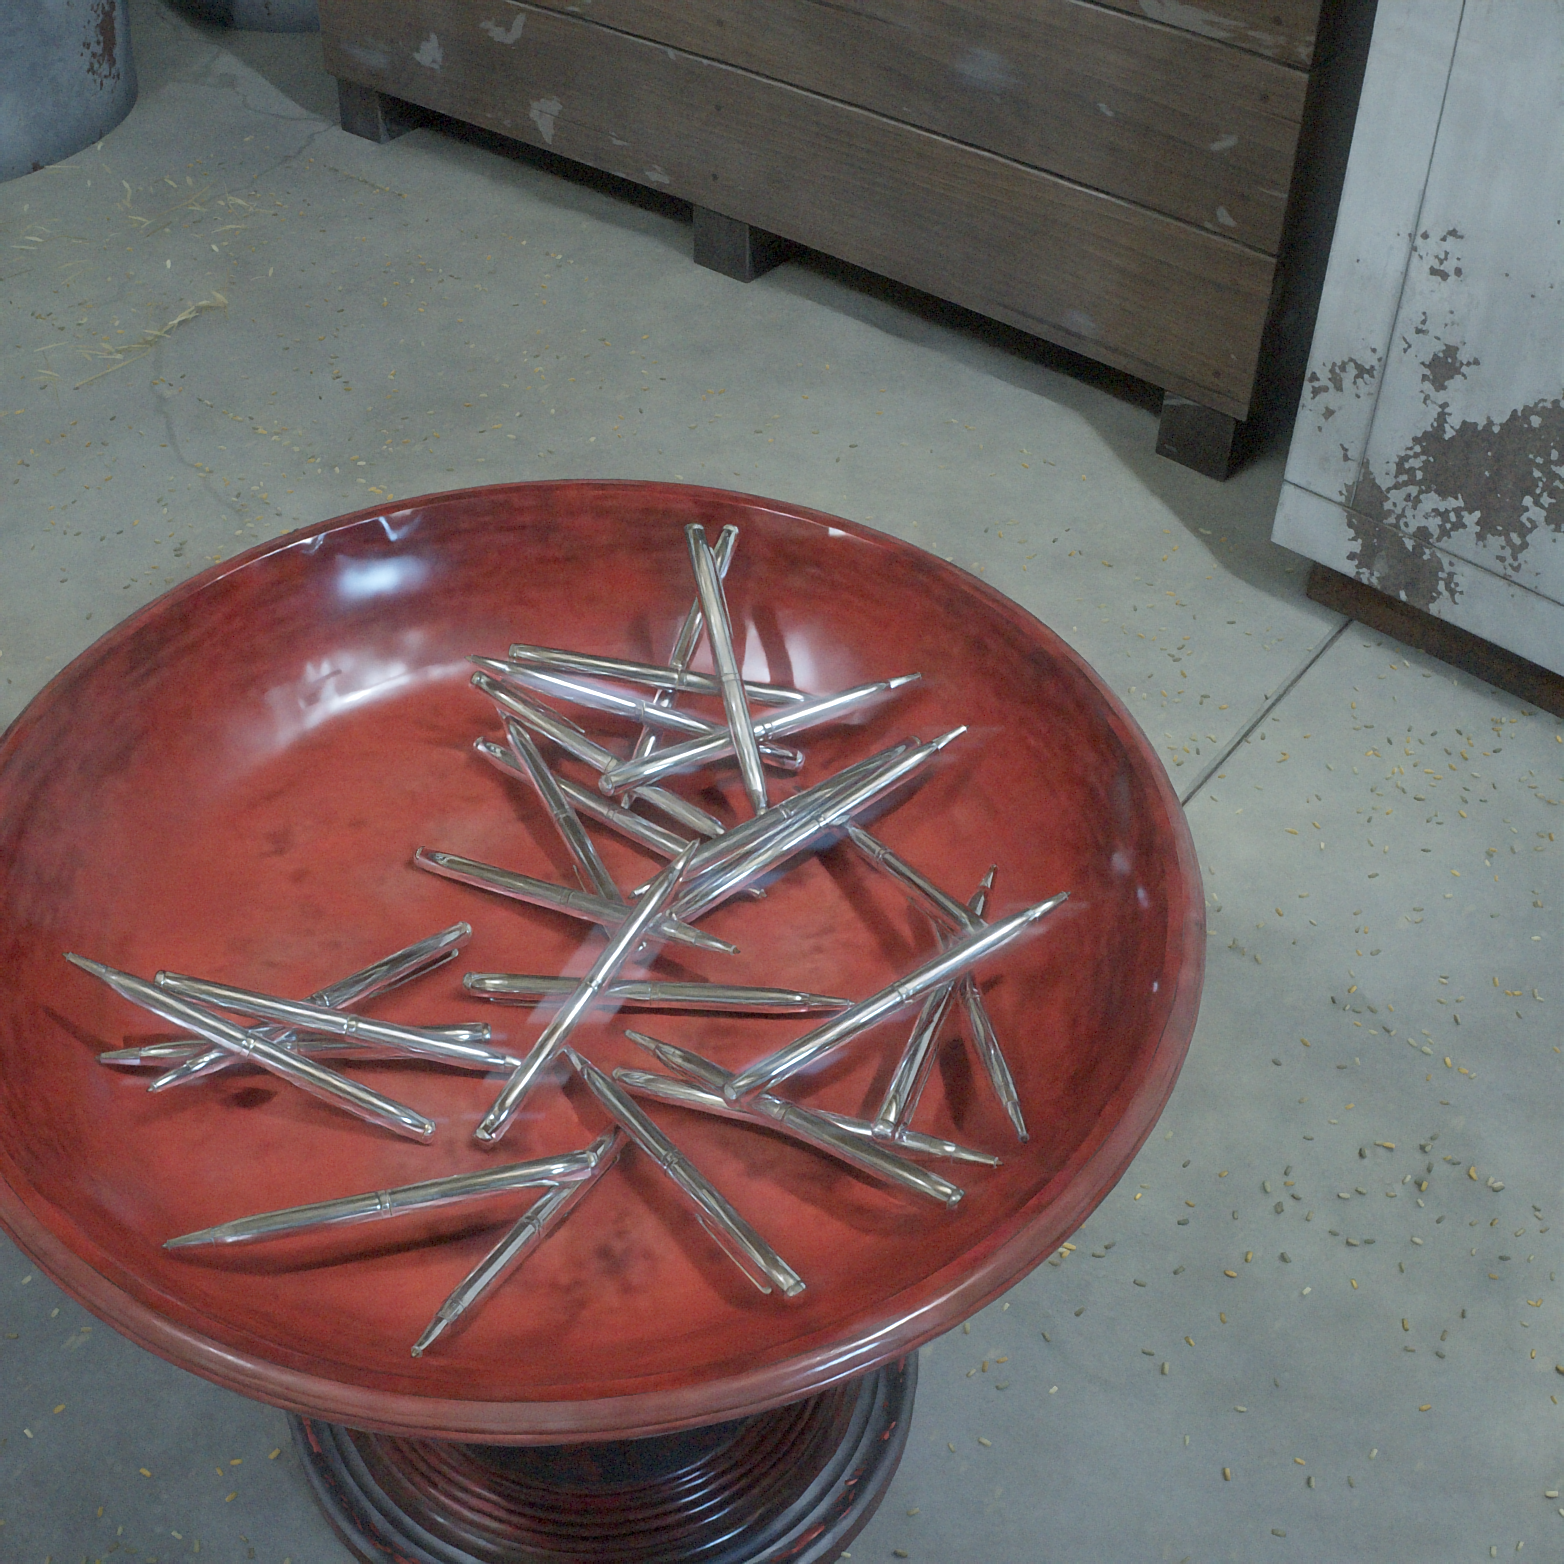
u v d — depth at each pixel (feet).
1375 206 3.613
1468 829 3.839
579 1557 2.622
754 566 2.649
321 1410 1.683
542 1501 2.642
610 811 2.434
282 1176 2.076
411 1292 1.973
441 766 2.543
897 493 4.615
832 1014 2.259
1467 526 3.885
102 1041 2.169
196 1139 2.103
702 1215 1.982
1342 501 4.054
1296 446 4.052
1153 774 2.268
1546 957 3.594
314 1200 2.055
